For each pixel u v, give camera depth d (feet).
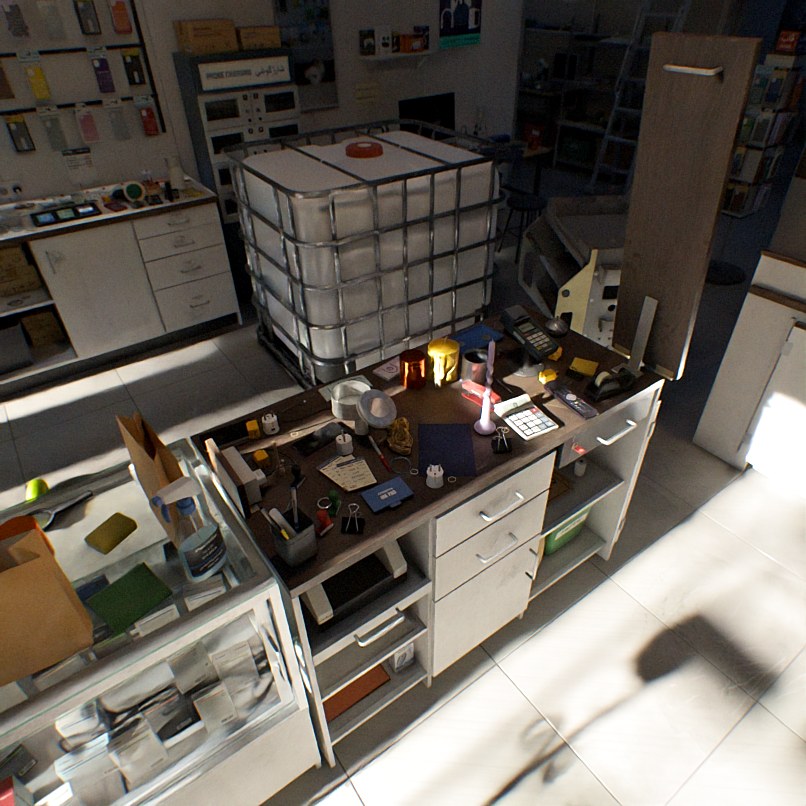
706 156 4.500
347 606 4.777
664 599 7.200
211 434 5.244
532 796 5.517
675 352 5.672
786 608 7.076
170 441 9.758
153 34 10.985
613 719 6.067
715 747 5.842
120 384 11.136
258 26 11.575
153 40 11.031
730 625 6.906
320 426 5.365
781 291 7.547
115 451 9.578
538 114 24.050
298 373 10.634
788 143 24.693
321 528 4.324
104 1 10.328
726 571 7.518
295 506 4.103
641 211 5.217
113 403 10.649
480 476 4.810
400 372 5.756
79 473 9.170
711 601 7.168
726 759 5.747
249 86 11.470
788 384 7.814
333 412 5.200
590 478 6.888
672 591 7.290
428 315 10.423
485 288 10.800
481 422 5.217
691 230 4.906
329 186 8.523
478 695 6.287
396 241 9.214
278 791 5.583
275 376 11.271
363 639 5.561
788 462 8.218
